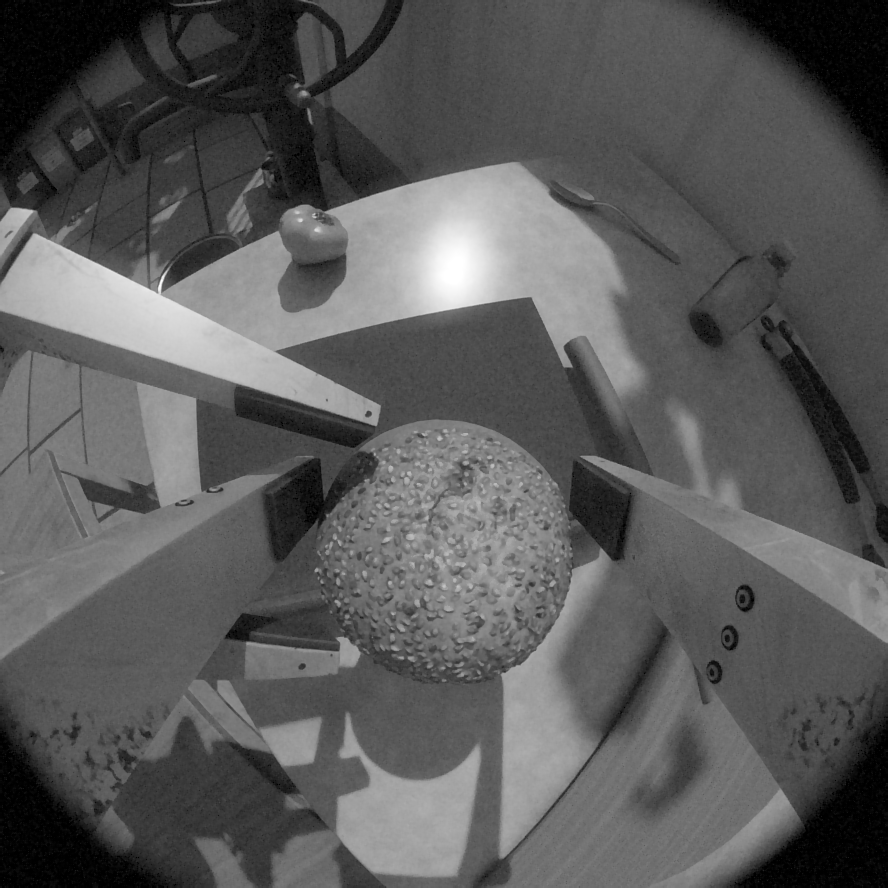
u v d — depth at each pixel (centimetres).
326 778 14.1
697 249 26.7
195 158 156.8
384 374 18.1
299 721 15.1
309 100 41.1
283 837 21.9
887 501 20.4
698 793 13.2
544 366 18.8
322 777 14.1
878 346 17.7
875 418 20.3
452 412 17.7
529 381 18.5
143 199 145.3
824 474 20.9
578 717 15.8
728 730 14.5
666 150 28.7
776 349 22.6
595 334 22.5
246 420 17.1
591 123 34.6
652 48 20.2
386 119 79.1
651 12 16.4
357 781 14.2
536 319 19.6
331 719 15.3
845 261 17.6
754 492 20.0
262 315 21.6
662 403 21.4
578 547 18.6
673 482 19.9
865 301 17.4
